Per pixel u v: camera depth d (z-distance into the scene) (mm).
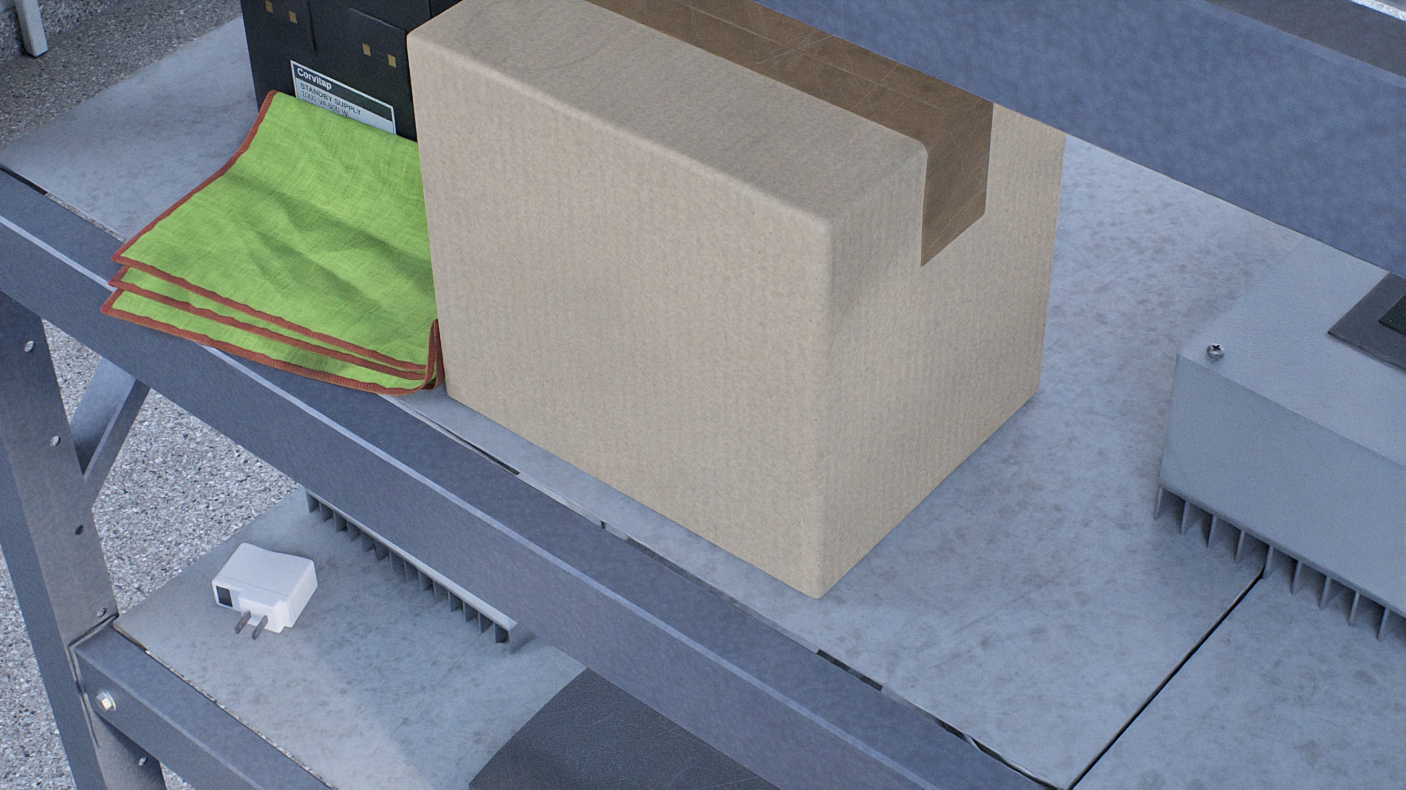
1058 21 642
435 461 1034
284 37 1184
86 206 1186
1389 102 582
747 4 947
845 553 962
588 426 998
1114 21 628
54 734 2752
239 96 1264
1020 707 915
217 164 1213
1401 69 580
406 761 1374
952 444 1006
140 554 2990
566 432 1013
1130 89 637
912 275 903
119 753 1537
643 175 882
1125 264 1136
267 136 1205
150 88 1272
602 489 1016
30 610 1455
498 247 970
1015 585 967
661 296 914
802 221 837
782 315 872
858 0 689
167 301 1122
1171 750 896
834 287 854
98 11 4036
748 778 1298
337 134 1179
